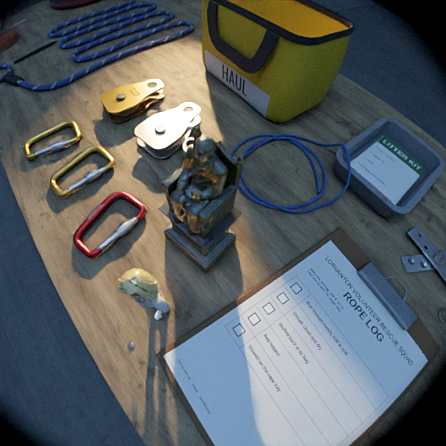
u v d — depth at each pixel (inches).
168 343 11.74
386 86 77.51
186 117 17.49
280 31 13.41
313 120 19.09
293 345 11.51
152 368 11.20
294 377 10.83
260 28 14.41
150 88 19.13
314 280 13.00
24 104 20.35
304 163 16.99
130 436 34.78
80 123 18.93
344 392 10.42
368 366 10.92
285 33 13.23
